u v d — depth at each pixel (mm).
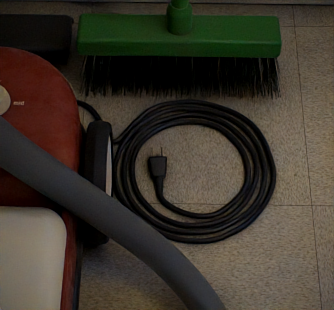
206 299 951
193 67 1170
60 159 892
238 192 1096
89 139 964
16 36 1194
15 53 966
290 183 1104
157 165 1100
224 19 1119
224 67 1135
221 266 1038
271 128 1152
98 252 1048
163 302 1011
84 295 1016
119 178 1107
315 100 1179
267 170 1115
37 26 1205
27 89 936
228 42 1092
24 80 943
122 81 1148
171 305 1009
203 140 1141
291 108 1171
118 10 1270
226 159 1124
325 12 1270
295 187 1100
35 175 804
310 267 1037
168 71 1150
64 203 847
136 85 1153
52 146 896
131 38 1094
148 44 1095
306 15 1266
